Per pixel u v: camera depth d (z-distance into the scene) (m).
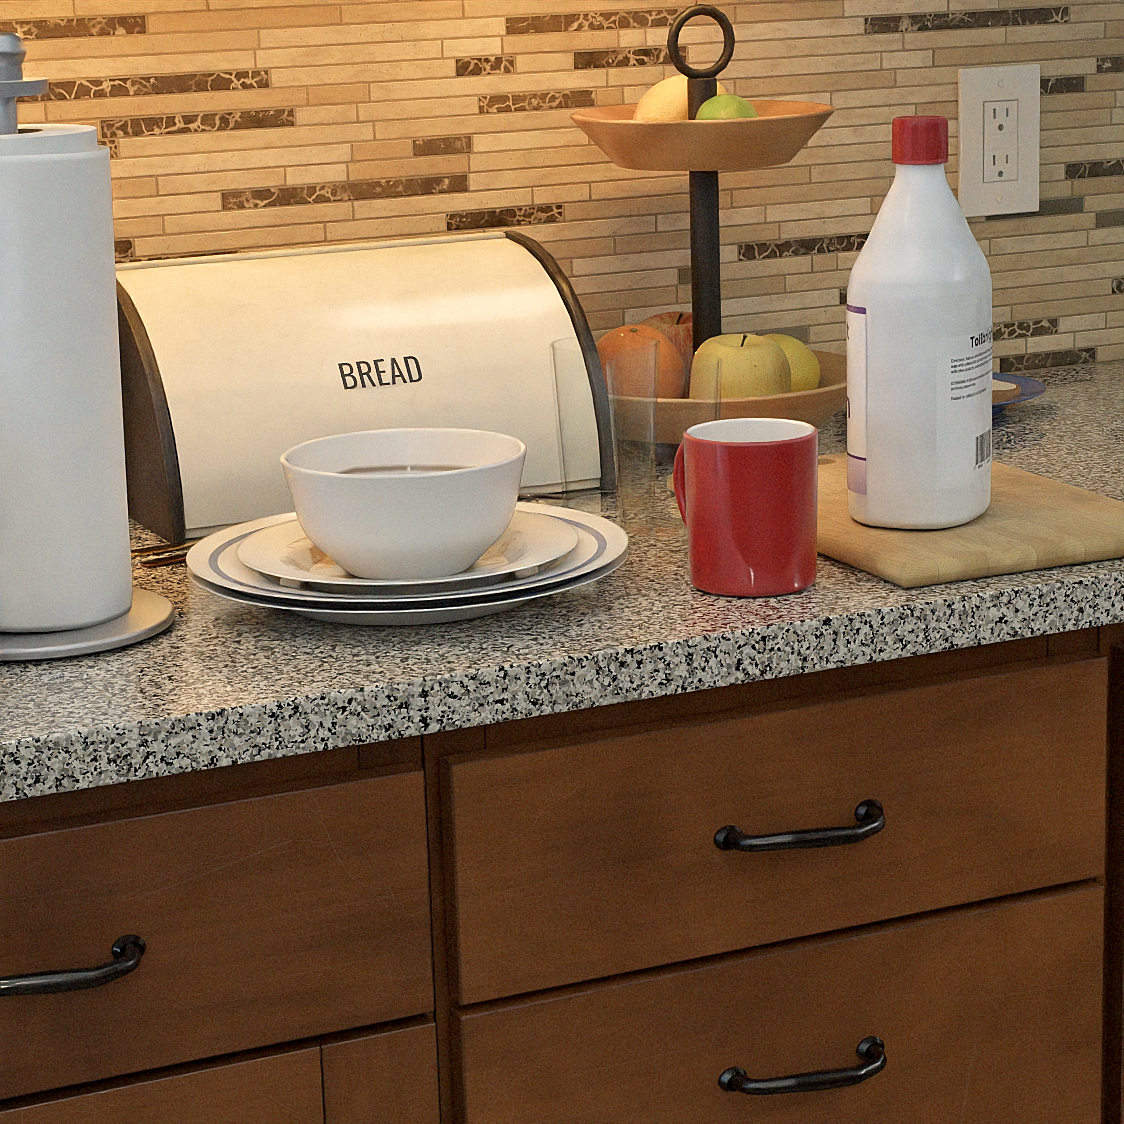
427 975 1.581
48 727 1.451
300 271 1.977
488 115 2.152
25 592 1.585
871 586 1.688
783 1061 1.696
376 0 2.096
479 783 1.570
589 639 1.588
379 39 2.103
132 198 2.049
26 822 1.486
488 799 1.575
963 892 1.727
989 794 1.720
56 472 1.574
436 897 1.598
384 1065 1.581
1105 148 2.396
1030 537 1.731
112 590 1.614
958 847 1.719
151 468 1.875
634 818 1.617
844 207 2.300
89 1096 1.509
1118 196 2.411
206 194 2.071
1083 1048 1.792
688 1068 1.668
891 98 2.298
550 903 1.605
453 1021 1.608
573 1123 1.642
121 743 1.454
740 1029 1.678
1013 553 1.702
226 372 1.884
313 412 1.896
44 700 1.501
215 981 1.527
